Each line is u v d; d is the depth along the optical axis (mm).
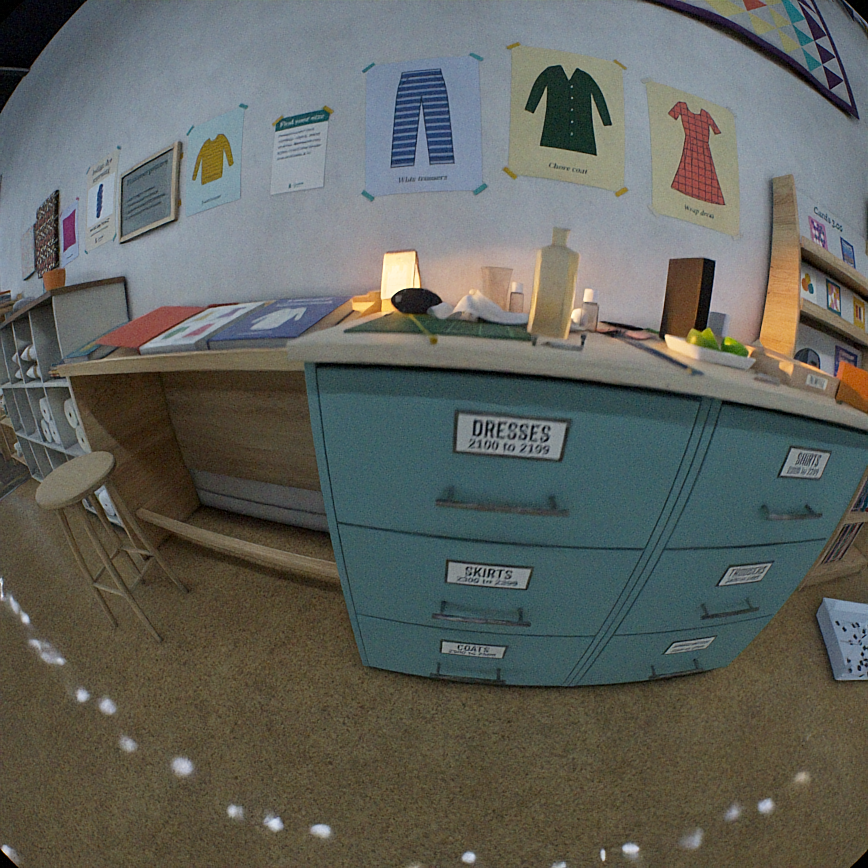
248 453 1332
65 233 975
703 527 485
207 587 1103
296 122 765
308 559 1027
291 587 1174
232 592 1106
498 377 438
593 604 600
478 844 418
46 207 862
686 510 476
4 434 1470
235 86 685
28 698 358
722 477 439
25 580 779
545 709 768
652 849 297
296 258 986
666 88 536
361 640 779
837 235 507
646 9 368
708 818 311
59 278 766
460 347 404
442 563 597
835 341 667
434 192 848
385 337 454
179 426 1343
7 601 625
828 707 391
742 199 645
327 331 517
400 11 534
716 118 533
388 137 778
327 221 922
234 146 807
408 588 644
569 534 528
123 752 425
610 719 703
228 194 893
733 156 582
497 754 653
